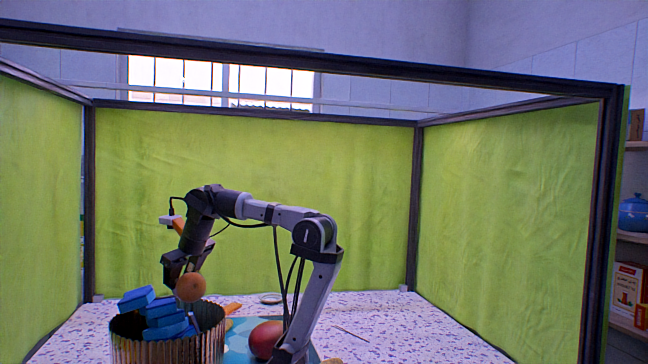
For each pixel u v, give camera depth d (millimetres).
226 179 1591
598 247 876
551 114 1061
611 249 893
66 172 1309
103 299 1509
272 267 1656
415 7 2426
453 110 1453
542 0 1916
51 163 1207
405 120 1699
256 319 1389
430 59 2473
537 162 1105
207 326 1031
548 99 1020
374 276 1776
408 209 1785
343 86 2365
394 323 1409
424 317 1476
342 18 2332
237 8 2198
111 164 1496
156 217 1538
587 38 1673
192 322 1015
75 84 1174
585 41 1682
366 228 1736
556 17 1832
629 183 1485
